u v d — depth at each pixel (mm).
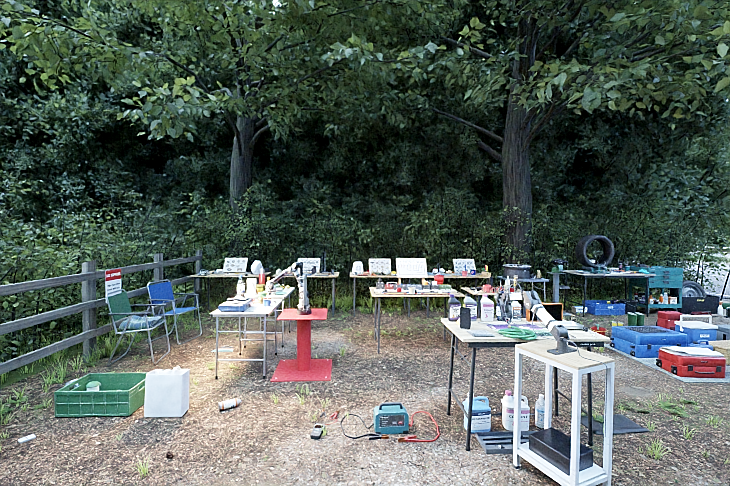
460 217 8665
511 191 7892
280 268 7970
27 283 3324
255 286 4824
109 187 9880
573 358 2097
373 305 7494
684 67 8839
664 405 3234
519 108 7812
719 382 3769
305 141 11099
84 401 2959
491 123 10897
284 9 6423
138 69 6600
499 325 2836
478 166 9464
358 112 9063
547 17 5487
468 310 2719
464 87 9429
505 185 8035
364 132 9489
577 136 10301
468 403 2785
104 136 10408
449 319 2972
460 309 2752
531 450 2303
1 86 9691
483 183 10988
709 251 8264
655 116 10336
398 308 7164
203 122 10101
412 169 9012
